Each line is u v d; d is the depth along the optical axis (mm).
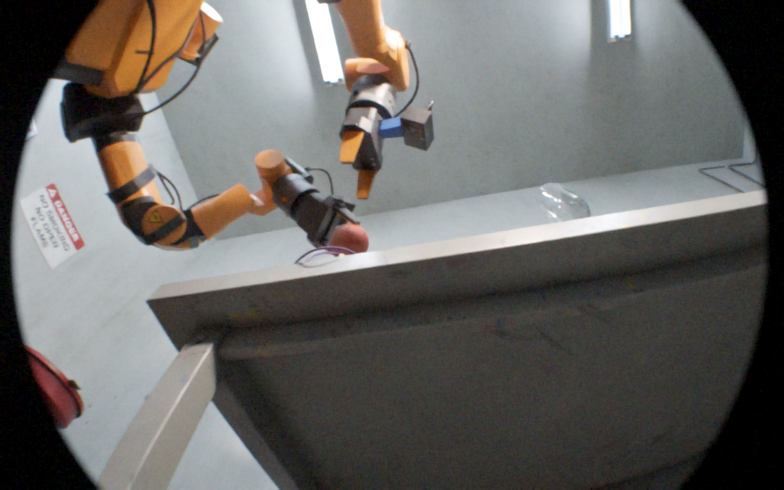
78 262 1449
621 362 444
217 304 406
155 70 513
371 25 501
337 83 2062
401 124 554
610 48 1951
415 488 616
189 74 2080
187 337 435
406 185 2429
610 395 479
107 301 1590
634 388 472
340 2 456
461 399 481
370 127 523
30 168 1199
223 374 394
